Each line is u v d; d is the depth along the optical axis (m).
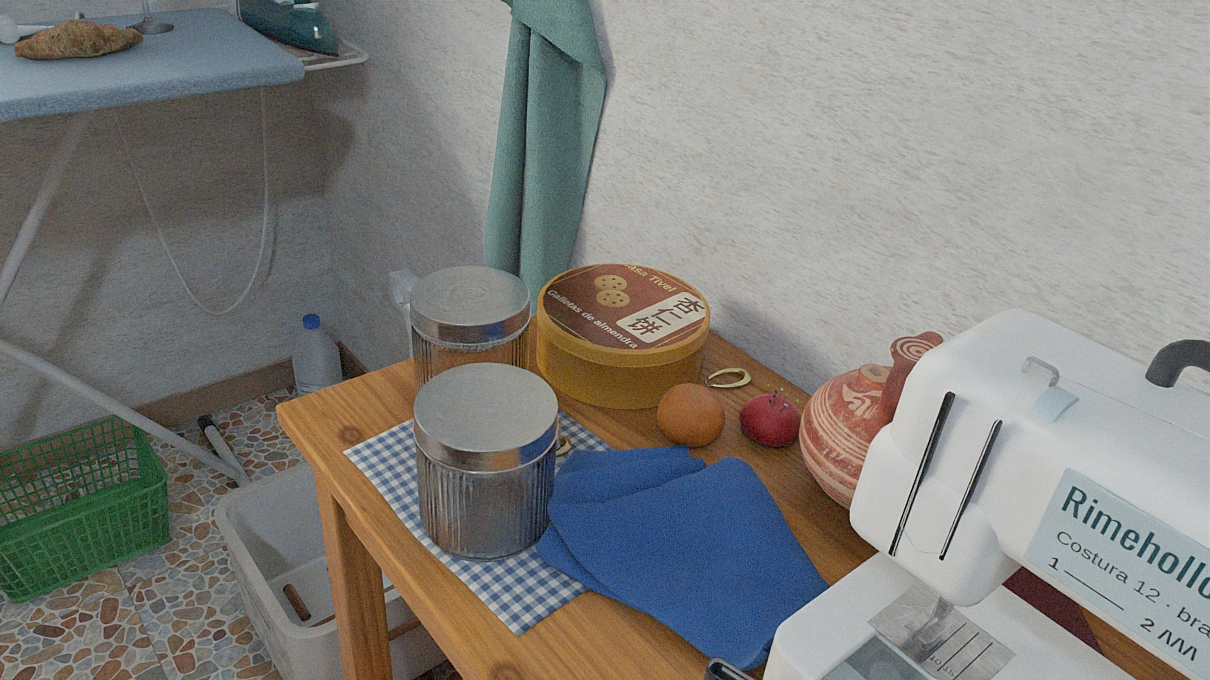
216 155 1.711
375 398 0.855
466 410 0.654
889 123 0.765
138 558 1.605
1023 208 0.694
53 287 1.633
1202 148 0.586
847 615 0.583
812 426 0.732
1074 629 0.675
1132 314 0.654
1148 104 0.603
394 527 0.715
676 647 0.638
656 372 0.850
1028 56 0.656
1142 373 0.448
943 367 0.447
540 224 1.161
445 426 0.637
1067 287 0.686
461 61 1.288
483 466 0.625
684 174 0.988
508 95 1.091
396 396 0.860
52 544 1.614
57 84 1.152
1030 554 0.429
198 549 1.633
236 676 1.419
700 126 0.945
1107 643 0.670
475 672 0.614
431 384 0.677
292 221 1.881
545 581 0.679
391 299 1.677
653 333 0.861
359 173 1.710
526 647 0.628
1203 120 0.580
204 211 1.748
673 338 0.856
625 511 0.700
